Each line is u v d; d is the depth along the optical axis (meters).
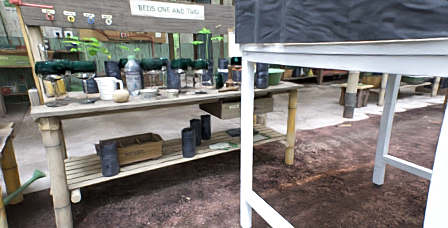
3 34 3.775
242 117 1.240
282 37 0.902
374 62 0.664
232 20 2.119
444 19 0.528
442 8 0.528
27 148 2.517
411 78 4.364
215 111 1.797
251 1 1.040
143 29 1.820
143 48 4.576
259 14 0.980
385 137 1.727
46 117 1.260
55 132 1.294
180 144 1.991
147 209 1.578
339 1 0.703
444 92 4.746
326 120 3.288
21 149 2.498
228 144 1.964
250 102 1.207
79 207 1.631
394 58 0.626
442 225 0.601
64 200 1.380
